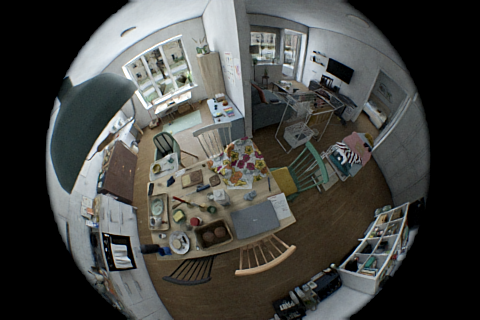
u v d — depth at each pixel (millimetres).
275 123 2324
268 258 1106
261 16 1300
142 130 2894
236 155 1037
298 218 1341
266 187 905
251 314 550
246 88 1285
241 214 792
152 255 1108
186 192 940
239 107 1747
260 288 853
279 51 2560
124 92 113
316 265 896
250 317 506
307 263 955
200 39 1594
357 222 1044
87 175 769
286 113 1988
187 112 2928
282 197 845
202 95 3102
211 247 634
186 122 2656
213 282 942
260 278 950
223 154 1073
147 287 587
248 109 1590
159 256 617
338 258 837
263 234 716
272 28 1748
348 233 1008
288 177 1193
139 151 2373
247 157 990
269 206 802
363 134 931
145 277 731
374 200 1104
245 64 1001
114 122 1751
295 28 1617
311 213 1341
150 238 1276
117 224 907
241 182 944
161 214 832
